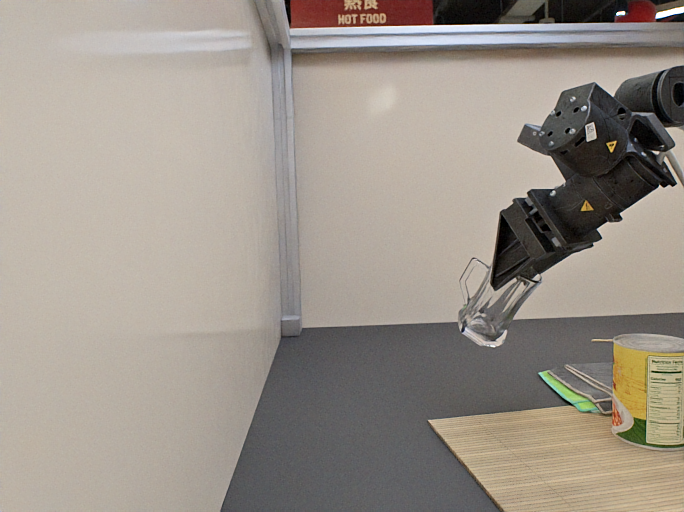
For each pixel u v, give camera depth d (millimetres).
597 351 914
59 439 194
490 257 1183
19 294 173
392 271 1180
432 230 1175
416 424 633
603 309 1201
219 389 478
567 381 730
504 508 442
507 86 1153
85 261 221
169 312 336
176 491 336
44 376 186
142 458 279
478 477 495
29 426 175
